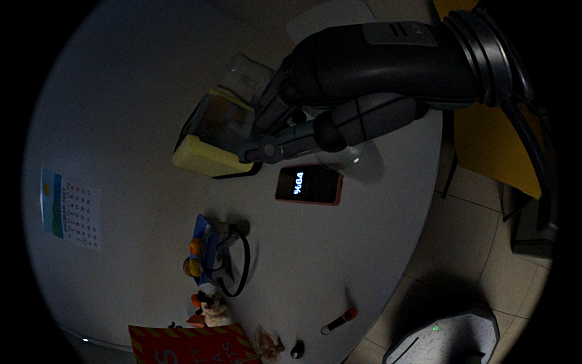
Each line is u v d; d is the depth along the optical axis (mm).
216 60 605
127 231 528
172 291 709
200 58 555
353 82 71
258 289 368
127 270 530
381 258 213
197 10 421
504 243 332
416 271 672
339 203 283
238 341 330
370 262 222
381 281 202
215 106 359
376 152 255
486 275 370
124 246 519
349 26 72
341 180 284
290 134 109
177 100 564
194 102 615
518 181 166
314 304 263
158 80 476
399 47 53
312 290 274
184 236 724
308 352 234
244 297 397
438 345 294
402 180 217
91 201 384
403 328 527
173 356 192
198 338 278
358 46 63
